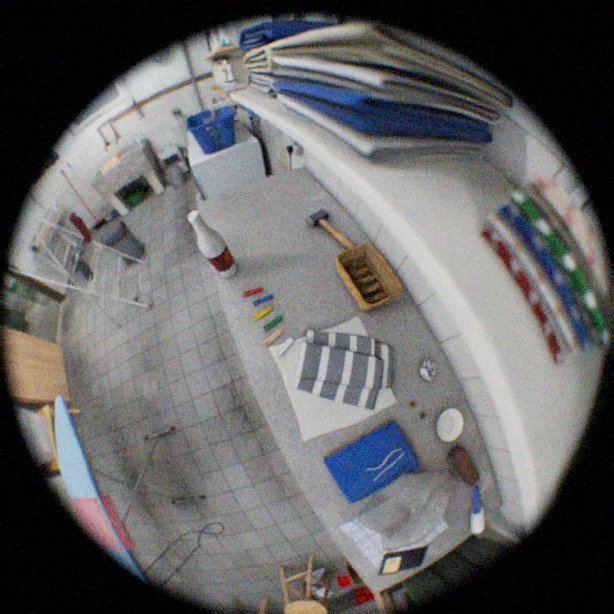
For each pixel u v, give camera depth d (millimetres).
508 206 109
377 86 96
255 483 1183
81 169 1352
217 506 1098
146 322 1605
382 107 127
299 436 521
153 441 1252
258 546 977
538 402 93
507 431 102
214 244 524
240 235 756
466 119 152
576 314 72
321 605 487
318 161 776
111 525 357
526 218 91
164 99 1338
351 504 445
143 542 846
